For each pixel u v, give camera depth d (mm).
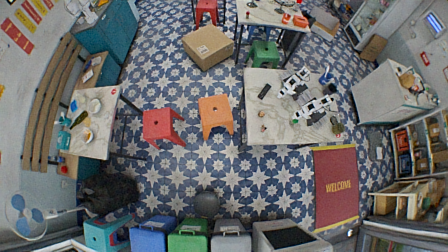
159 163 1615
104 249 809
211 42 1834
